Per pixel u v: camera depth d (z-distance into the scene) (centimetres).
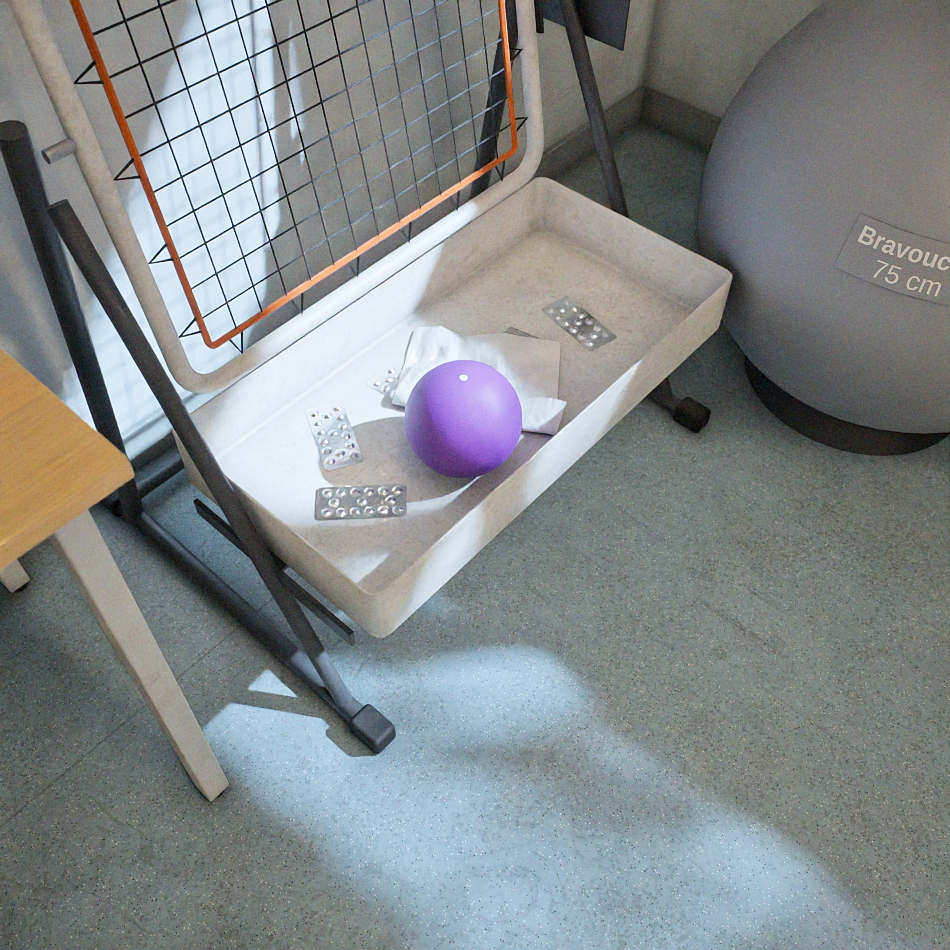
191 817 134.0
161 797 135.8
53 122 126.6
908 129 126.9
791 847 132.2
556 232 172.0
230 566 160.2
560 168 229.0
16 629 152.4
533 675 148.2
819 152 134.2
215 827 133.2
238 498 125.0
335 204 177.1
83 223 138.3
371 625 119.0
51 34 93.6
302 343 140.7
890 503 169.7
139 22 128.2
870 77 130.8
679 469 174.2
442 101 184.6
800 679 148.2
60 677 147.2
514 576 159.5
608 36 144.6
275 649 147.3
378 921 125.8
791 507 169.0
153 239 149.5
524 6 141.0
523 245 170.8
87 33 96.7
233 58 142.8
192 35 135.4
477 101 192.9
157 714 112.8
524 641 151.9
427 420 127.1
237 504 121.5
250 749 140.3
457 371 128.3
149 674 105.3
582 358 153.0
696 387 187.1
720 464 175.0
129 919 125.6
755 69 153.7
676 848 132.0
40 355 144.9
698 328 149.6
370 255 193.2
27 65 119.9
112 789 136.4
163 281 155.6
